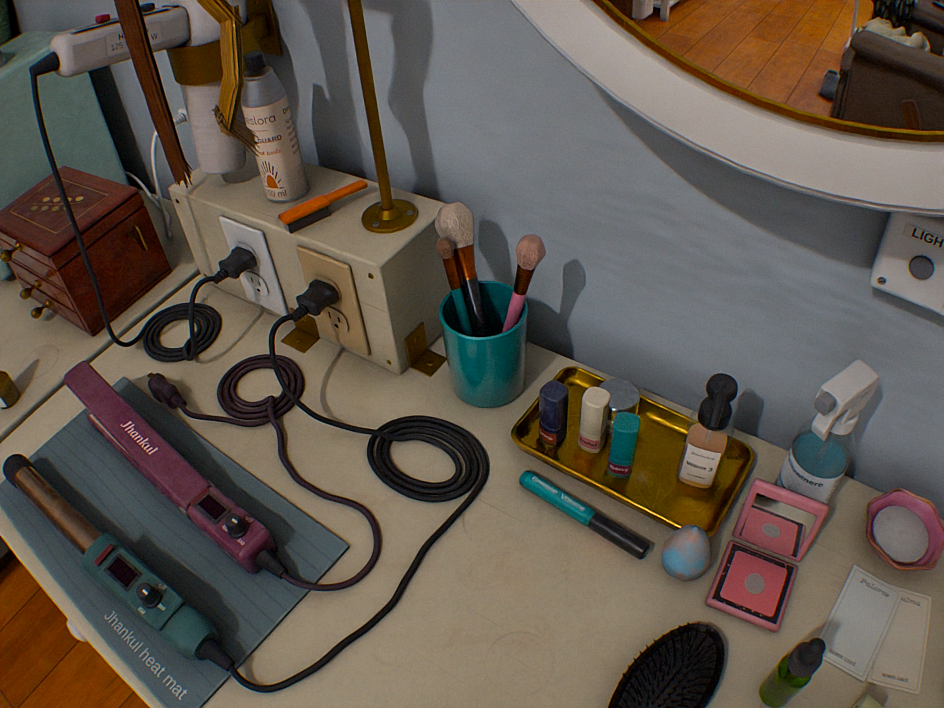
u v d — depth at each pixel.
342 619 0.525
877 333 0.494
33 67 0.482
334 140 0.734
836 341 0.524
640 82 0.361
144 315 0.820
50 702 1.200
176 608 0.491
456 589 0.536
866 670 0.446
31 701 1.198
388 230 0.631
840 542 0.526
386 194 0.628
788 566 0.509
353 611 0.529
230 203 0.701
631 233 0.585
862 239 0.455
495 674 0.485
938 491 0.541
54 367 0.761
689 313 0.603
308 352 0.737
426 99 0.620
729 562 0.519
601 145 0.545
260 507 0.600
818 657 0.383
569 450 0.615
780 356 0.569
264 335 0.763
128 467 0.642
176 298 0.827
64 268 0.721
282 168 0.659
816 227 0.474
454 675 0.487
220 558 0.566
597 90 0.513
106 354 0.767
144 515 0.601
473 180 0.655
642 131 0.513
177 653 0.506
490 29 0.530
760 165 0.351
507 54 0.538
